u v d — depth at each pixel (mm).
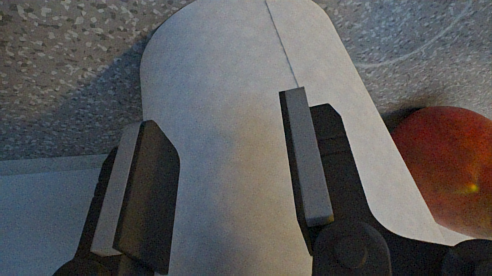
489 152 232
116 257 67
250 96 118
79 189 241
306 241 67
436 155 248
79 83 179
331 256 52
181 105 129
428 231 107
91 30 152
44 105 188
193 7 149
